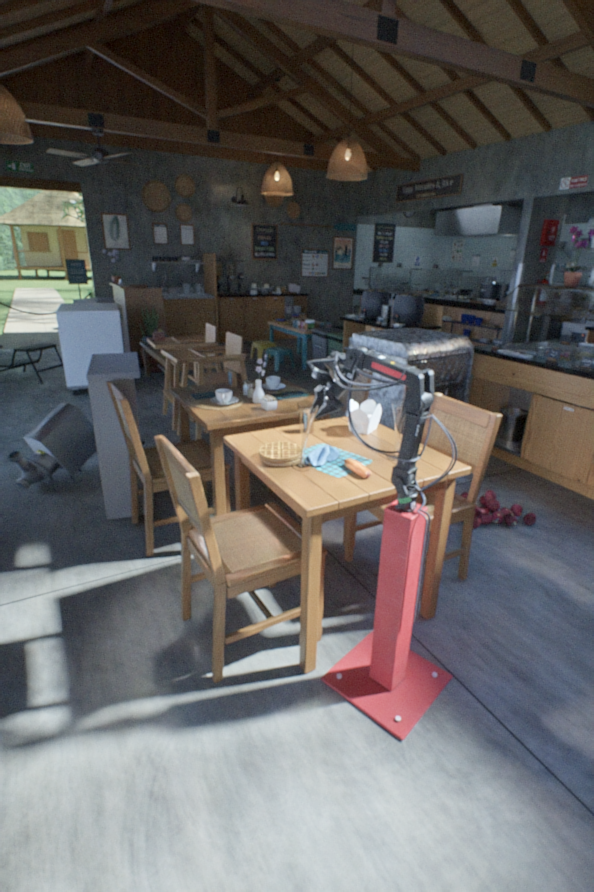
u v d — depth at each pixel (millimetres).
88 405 5054
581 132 5839
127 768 1496
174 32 7209
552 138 6160
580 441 3211
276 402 2517
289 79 7588
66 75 6999
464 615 2177
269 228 9137
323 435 2186
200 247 8659
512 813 1398
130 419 2267
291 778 1479
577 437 3225
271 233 9186
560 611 2216
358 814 1387
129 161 7715
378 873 1255
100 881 1226
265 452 1879
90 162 6285
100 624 2075
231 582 1661
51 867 1251
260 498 3190
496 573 2476
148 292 6455
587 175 5849
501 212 8901
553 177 6224
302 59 6614
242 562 1768
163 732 1612
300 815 1381
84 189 7549
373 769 1510
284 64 6701
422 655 1951
